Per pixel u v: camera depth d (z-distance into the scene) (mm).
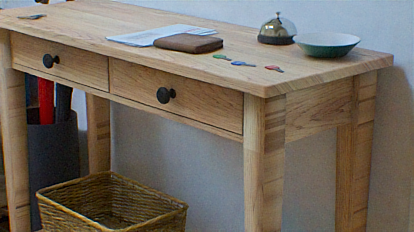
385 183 1782
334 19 1798
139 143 2390
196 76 1576
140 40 1791
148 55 1677
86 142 2587
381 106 1752
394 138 1743
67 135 2440
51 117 2546
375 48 1735
